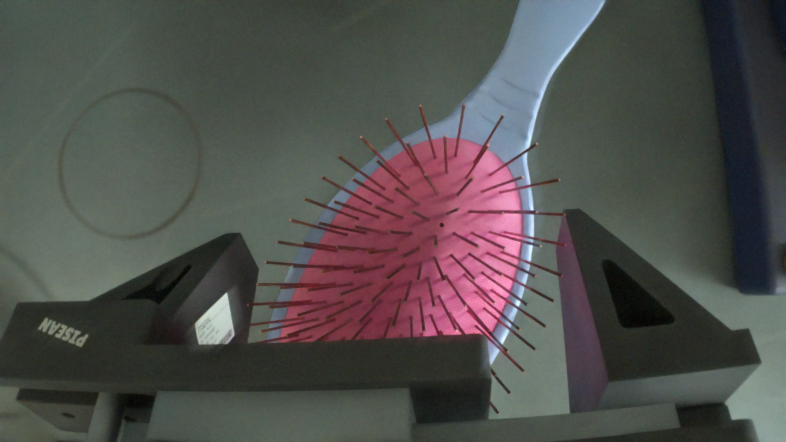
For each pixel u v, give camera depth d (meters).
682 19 0.277
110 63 0.251
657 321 0.109
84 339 0.085
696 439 0.064
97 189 0.244
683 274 0.261
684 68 0.273
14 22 0.250
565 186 0.261
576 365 0.122
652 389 0.100
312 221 0.250
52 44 0.250
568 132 0.264
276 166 0.252
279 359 0.080
